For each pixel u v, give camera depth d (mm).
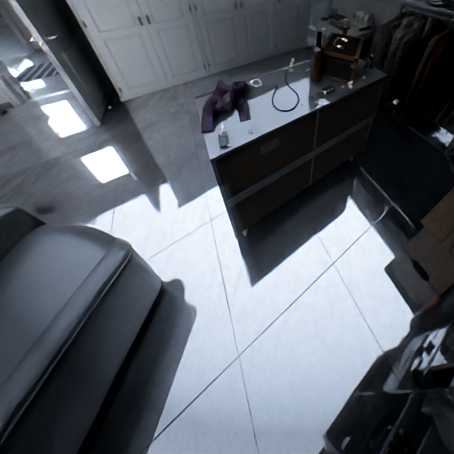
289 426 805
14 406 529
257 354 945
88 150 1871
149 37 2276
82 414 716
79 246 943
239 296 1100
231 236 1323
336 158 1471
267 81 1229
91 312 683
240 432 796
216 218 1409
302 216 1416
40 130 2072
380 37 1752
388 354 944
